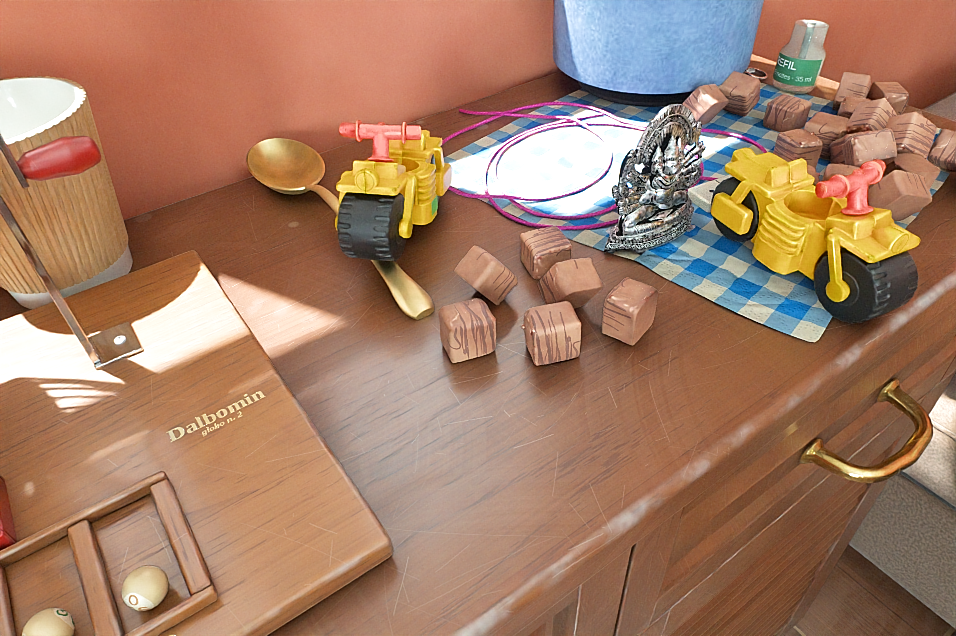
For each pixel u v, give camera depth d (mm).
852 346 354
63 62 431
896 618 1030
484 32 604
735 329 368
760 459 409
